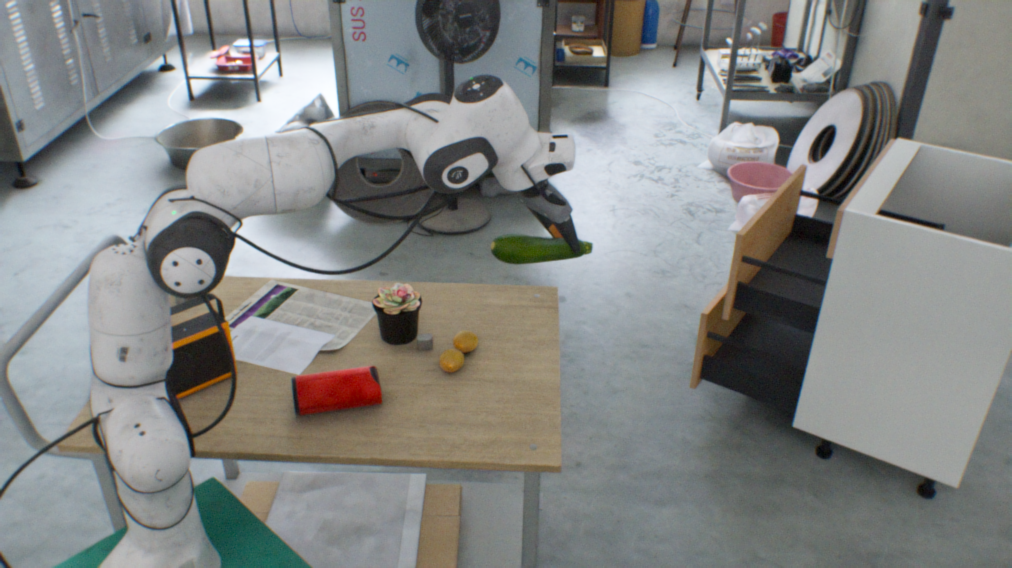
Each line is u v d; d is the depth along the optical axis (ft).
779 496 8.105
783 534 7.706
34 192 13.642
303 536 6.792
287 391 5.468
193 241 3.683
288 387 5.503
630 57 20.075
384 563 6.569
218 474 8.301
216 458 5.017
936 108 12.291
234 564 4.995
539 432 5.152
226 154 3.792
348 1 11.994
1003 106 12.225
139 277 3.874
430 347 5.853
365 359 5.765
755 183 13.927
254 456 4.993
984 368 7.142
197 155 3.808
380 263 11.796
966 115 12.321
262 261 11.820
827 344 7.860
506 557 6.839
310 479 7.328
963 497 8.108
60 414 9.039
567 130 16.083
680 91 18.033
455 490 7.253
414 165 12.700
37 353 9.961
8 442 8.663
